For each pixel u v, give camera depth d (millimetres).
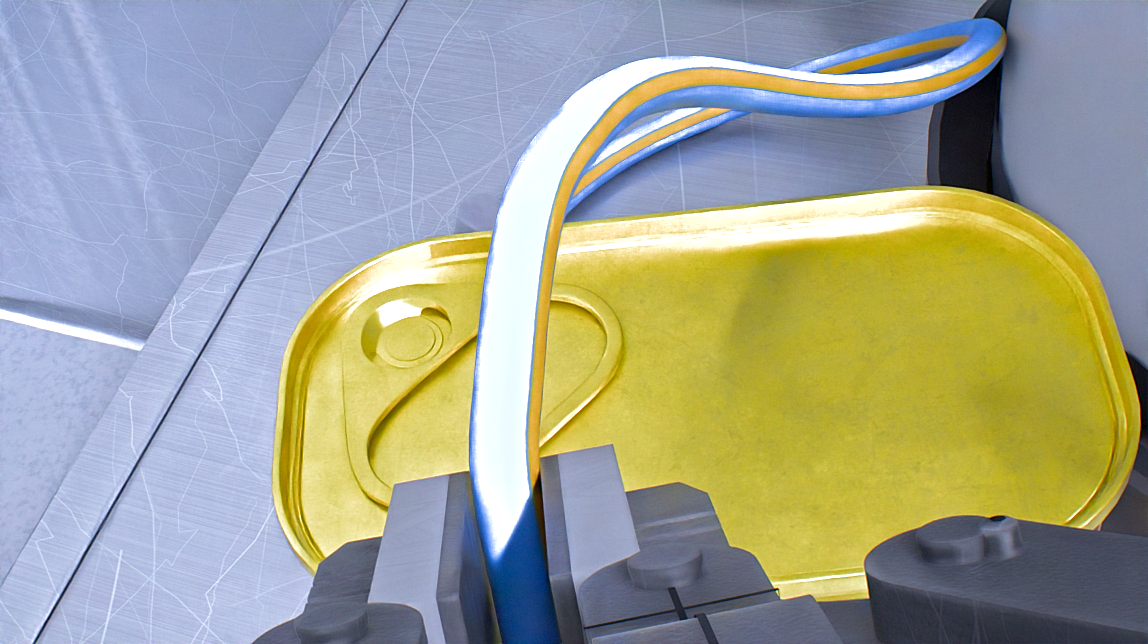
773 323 215
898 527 192
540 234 160
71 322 643
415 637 112
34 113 555
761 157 346
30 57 533
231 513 306
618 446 206
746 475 200
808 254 222
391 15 398
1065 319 208
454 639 122
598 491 140
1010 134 285
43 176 580
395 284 231
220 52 497
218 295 345
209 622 291
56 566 305
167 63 510
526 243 159
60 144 562
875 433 201
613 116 177
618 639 91
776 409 206
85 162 564
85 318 639
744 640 87
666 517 142
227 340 335
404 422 214
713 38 373
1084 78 248
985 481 194
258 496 308
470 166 358
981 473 195
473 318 222
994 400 202
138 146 546
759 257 223
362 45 392
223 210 555
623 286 224
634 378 213
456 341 220
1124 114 240
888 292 216
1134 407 194
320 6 467
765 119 353
